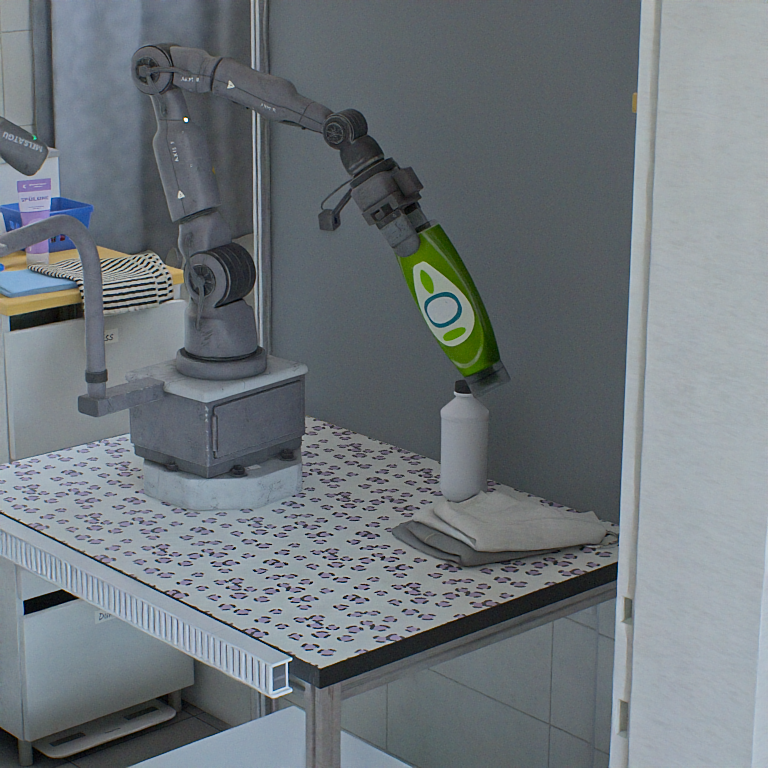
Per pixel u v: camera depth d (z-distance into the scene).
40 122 4.181
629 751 1.969
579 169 2.684
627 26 2.574
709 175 1.759
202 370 2.800
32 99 4.215
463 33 2.803
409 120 2.921
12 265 3.811
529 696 3.300
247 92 2.717
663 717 1.925
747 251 1.744
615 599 3.097
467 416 2.783
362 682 2.366
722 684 1.860
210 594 2.504
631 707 1.956
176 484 2.805
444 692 3.463
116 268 3.742
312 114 2.685
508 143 2.776
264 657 2.327
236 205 4.477
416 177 2.673
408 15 2.881
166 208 4.374
